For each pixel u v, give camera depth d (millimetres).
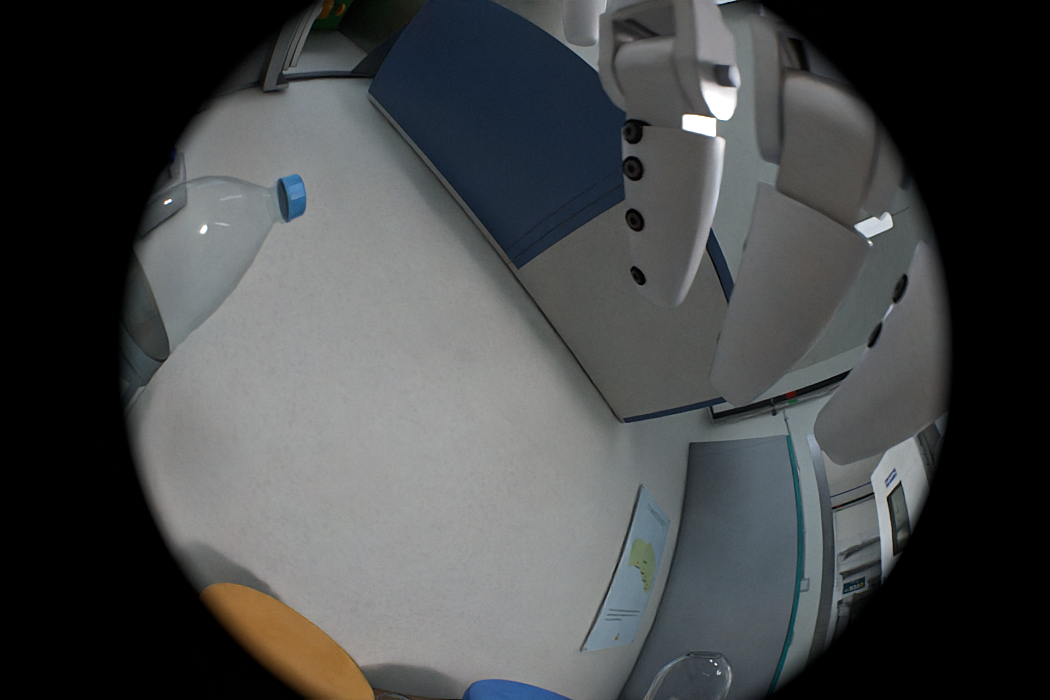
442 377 269
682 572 521
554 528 308
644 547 453
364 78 238
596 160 242
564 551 304
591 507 378
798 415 993
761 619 193
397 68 191
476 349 314
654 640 347
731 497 627
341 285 204
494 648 160
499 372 331
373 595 122
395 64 184
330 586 99
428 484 216
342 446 169
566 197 290
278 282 149
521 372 359
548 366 406
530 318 409
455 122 259
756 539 432
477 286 346
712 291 277
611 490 435
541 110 217
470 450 265
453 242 335
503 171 295
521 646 182
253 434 107
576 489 366
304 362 162
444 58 176
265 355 132
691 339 334
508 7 451
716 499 668
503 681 84
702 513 664
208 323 84
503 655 159
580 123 215
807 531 485
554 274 373
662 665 245
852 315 725
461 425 267
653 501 539
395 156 286
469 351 306
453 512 222
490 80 199
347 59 190
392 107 254
